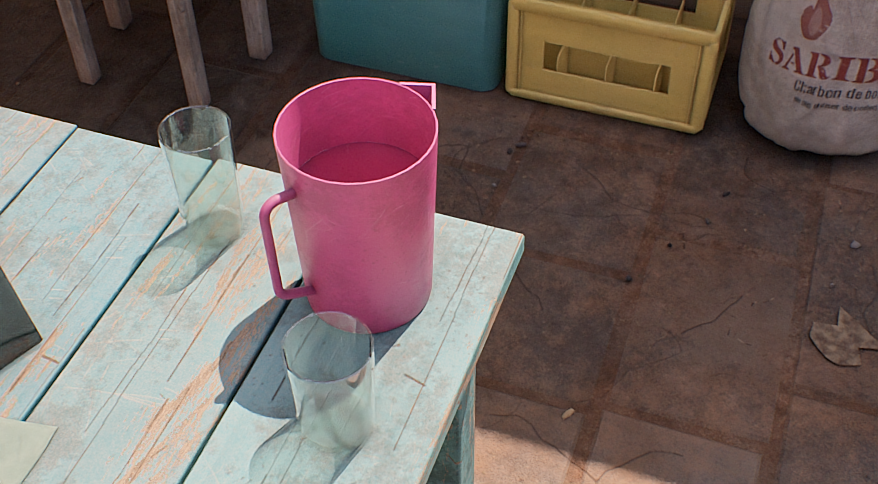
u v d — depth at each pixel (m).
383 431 0.888
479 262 1.013
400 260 0.899
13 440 0.884
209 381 0.924
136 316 0.974
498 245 1.028
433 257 1.018
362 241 0.868
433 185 0.886
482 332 0.960
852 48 1.959
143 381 0.925
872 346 1.850
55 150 1.130
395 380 0.923
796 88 2.044
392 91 0.910
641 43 2.126
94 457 0.874
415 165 0.837
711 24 2.377
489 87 2.324
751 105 2.164
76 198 1.077
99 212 1.063
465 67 2.297
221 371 0.931
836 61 1.981
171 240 1.037
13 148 1.129
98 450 0.879
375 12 2.277
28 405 0.909
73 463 0.871
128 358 0.942
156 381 0.925
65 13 2.237
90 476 0.863
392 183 0.832
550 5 2.129
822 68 1.996
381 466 0.866
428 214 0.897
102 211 1.064
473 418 1.169
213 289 0.994
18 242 1.037
